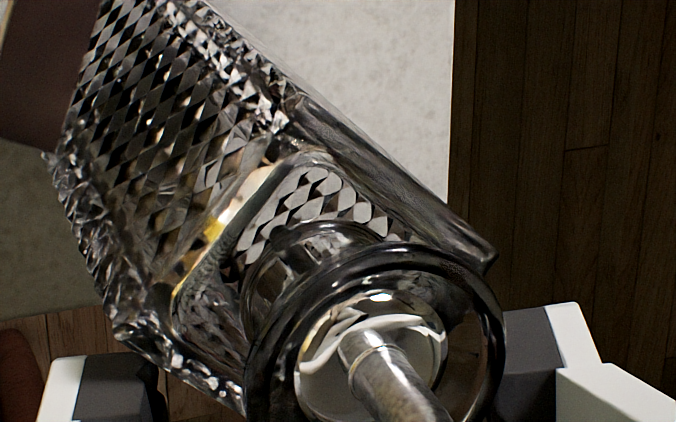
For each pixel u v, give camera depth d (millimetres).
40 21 57
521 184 1303
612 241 1382
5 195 264
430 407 135
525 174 1300
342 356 145
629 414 147
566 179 1323
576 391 155
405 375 140
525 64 1245
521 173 1298
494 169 1283
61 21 57
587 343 162
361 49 281
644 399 150
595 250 1378
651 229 1396
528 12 1222
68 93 59
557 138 1297
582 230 1359
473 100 1242
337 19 276
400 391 138
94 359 171
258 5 268
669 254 1422
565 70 1266
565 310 169
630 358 1466
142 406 162
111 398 162
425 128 296
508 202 1307
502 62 1234
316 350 144
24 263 272
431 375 151
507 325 168
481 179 1282
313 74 279
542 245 1347
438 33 287
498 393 160
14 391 1039
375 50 283
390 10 280
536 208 1323
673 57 1310
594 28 1259
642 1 1267
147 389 170
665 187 1379
